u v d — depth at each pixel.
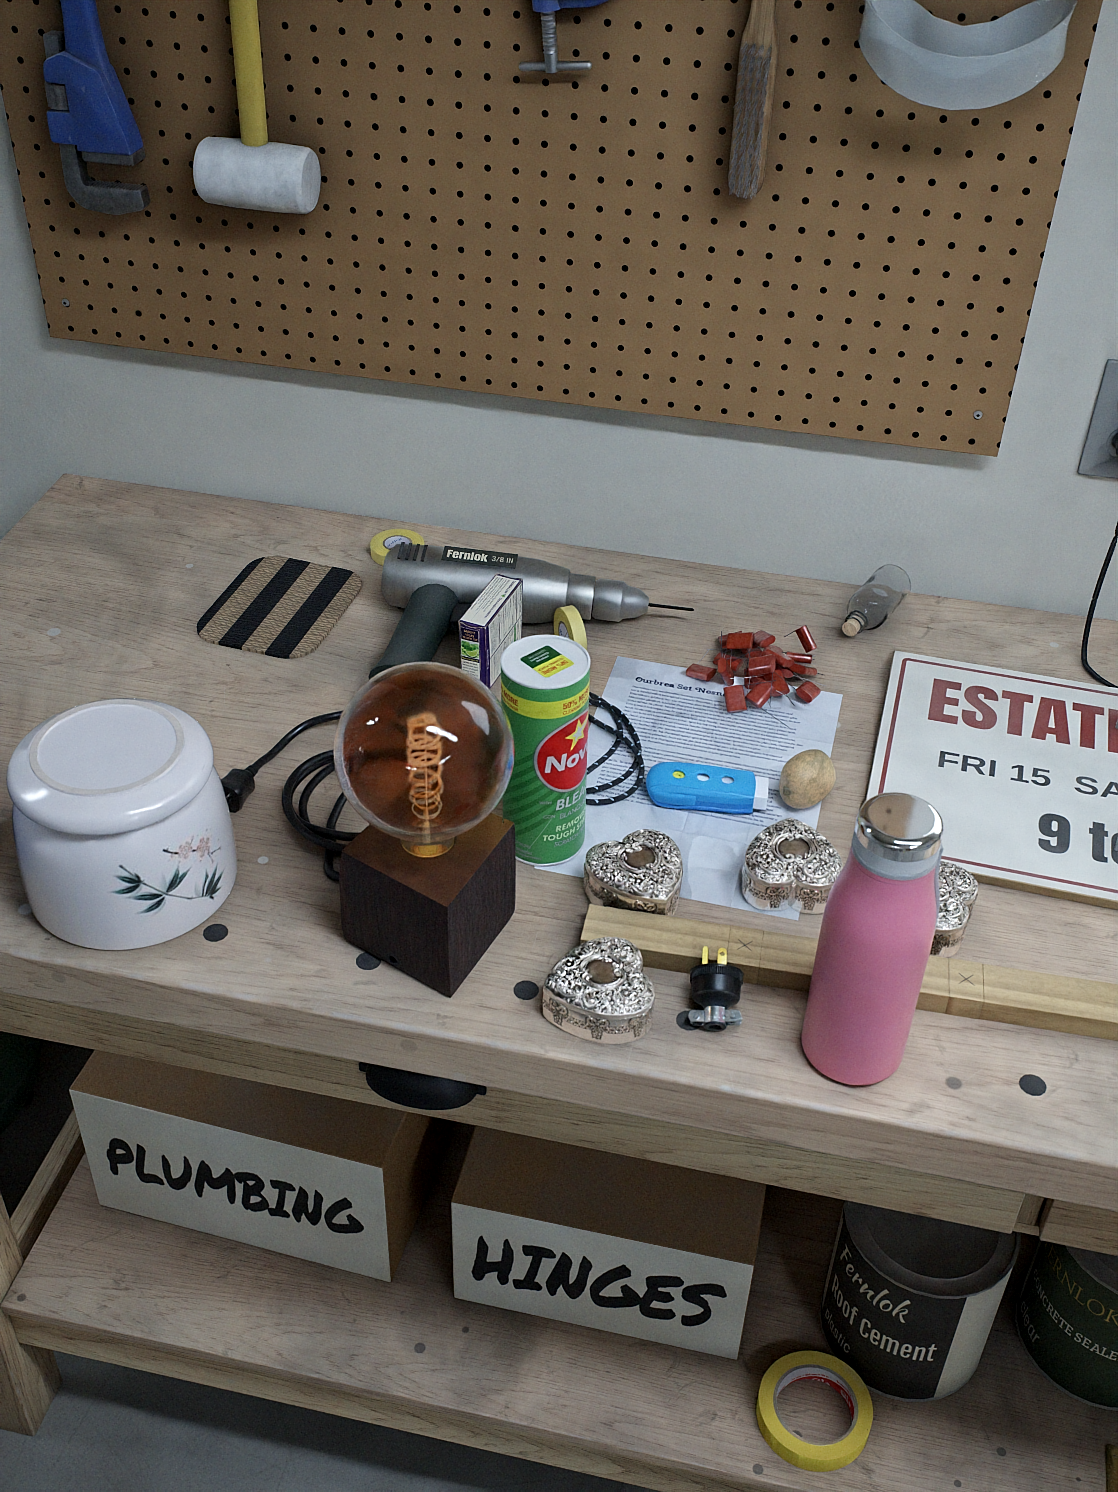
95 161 1.423
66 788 1.107
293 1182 1.600
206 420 1.645
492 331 1.485
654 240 1.396
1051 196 1.301
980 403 1.423
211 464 1.678
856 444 1.499
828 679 1.450
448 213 1.423
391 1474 1.762
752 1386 1.590
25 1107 2.135
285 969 1.158
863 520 1.548
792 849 1.215
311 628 1.487
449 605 1.462
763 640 1.457
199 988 1.144
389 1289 1.663
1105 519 1.491
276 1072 1.279
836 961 1.023
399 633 1.426
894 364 1.418
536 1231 1.548
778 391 1.459
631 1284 1.568
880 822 0.967
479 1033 1.116
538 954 1.176
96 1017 1.287
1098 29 1.239
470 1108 1.252
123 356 1.619
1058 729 1.380
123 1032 1.291
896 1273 1.483
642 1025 1.106
